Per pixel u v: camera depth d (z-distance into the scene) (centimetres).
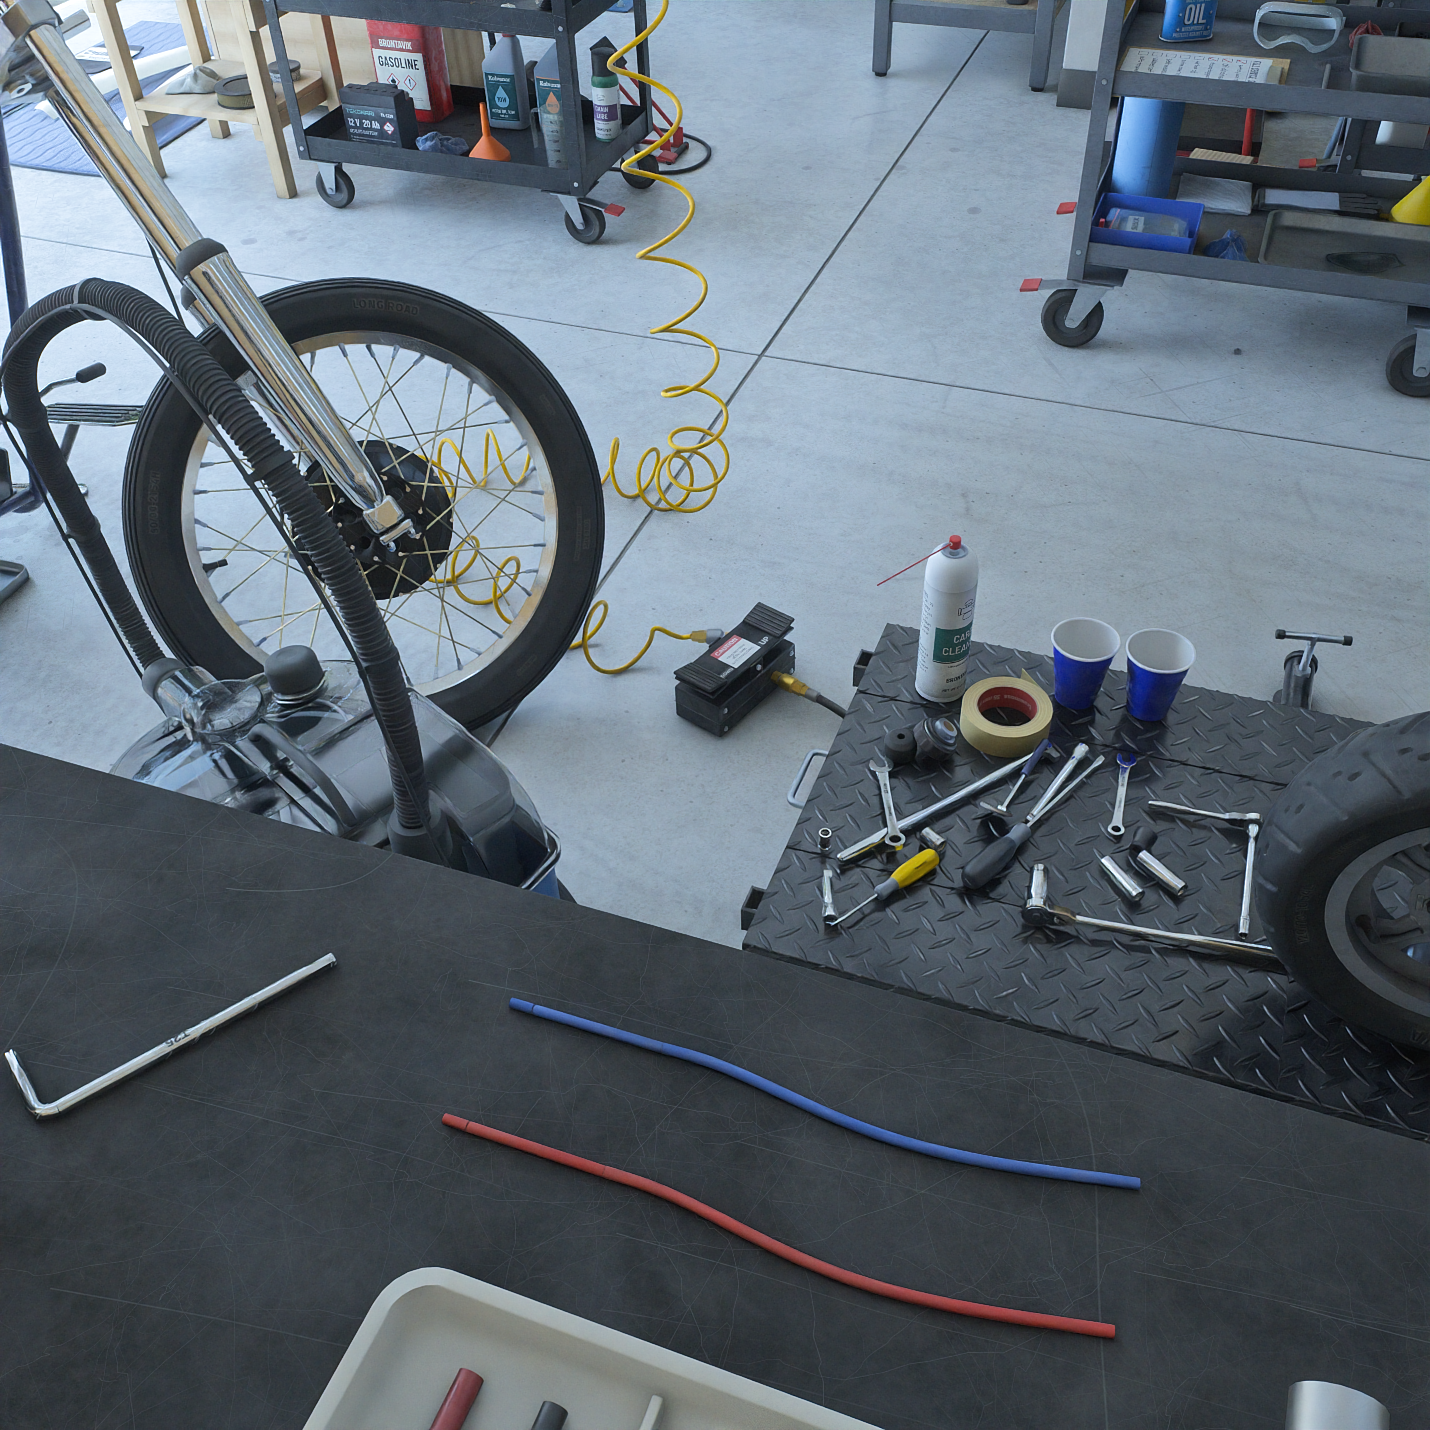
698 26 452.7
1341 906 138.7
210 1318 39.0
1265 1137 42.2
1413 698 216.4
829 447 272.0
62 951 48.5
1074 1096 43.3
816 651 228.3
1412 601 233.3
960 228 340.4
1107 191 305.5
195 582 199.0
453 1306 38.1
